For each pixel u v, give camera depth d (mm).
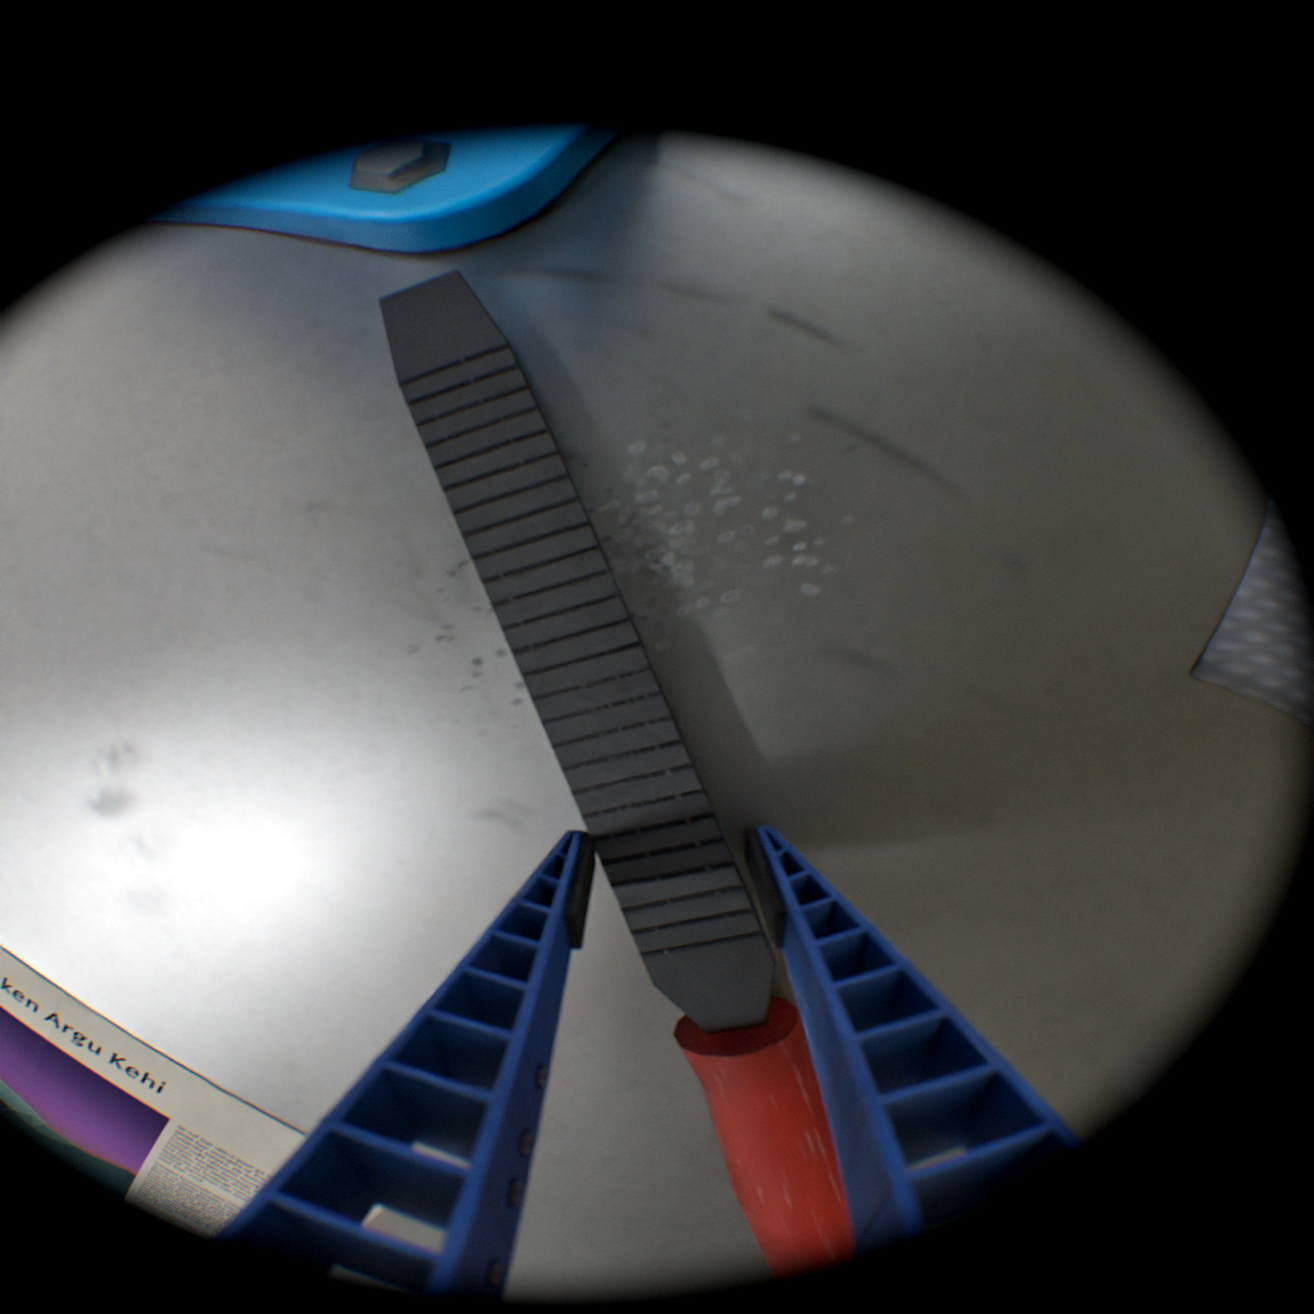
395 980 149
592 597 120
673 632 129
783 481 122
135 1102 171
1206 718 113
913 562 119
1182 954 118
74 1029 171
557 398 126
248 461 139
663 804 120
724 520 124
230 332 136
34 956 170
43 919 167
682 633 128
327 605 140
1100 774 118
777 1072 113
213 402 139
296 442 137
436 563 135
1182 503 109
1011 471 114
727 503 123
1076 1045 125
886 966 80
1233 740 112
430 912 145
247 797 150
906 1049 67
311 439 136
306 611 141
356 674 141
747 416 121
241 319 135
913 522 118
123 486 145
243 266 134
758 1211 114
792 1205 111
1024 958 125
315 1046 156
